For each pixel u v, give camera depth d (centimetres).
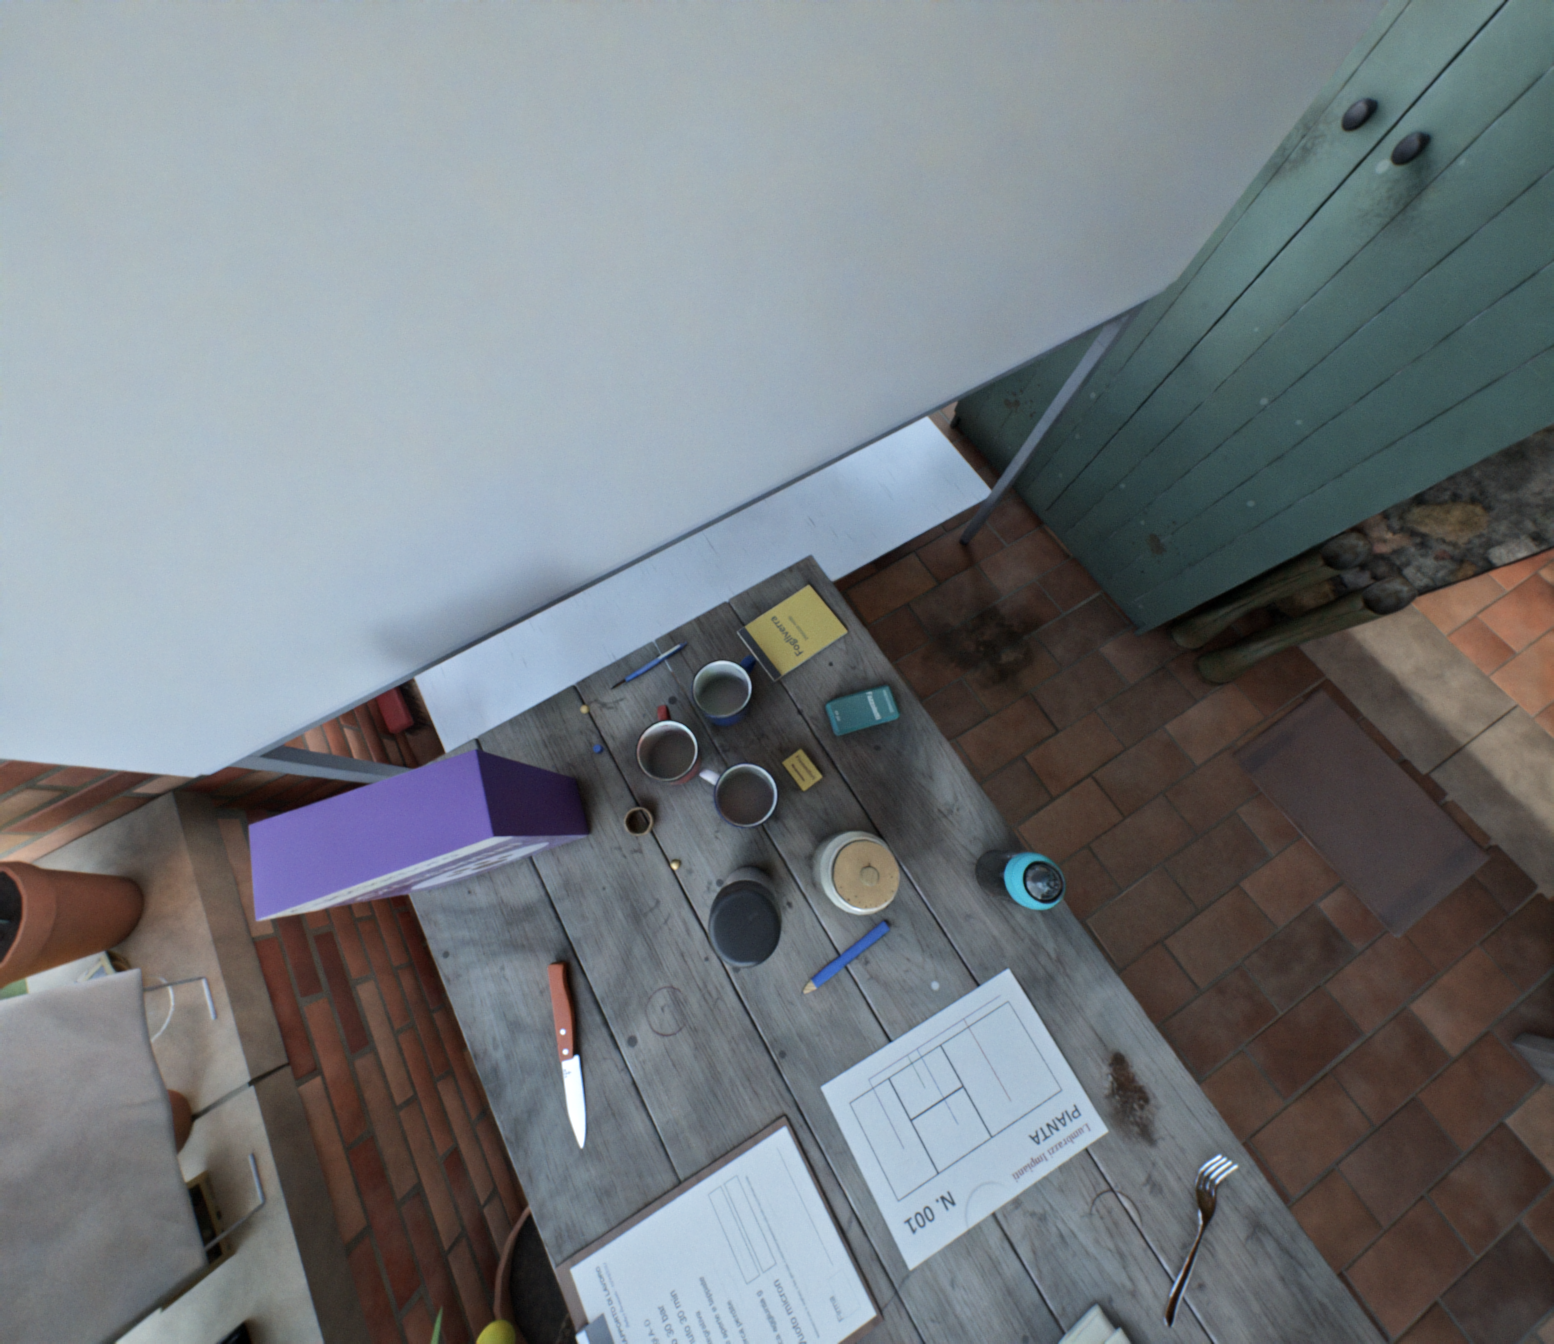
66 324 28.4
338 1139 92.4
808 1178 62.1
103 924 83.9
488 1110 127.7
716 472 68.7
